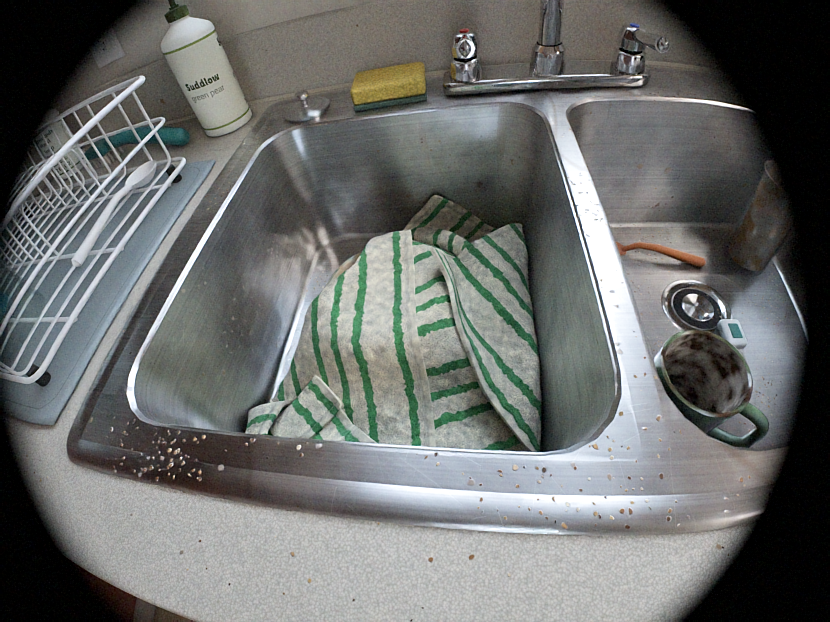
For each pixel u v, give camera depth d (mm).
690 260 433
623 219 497
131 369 262
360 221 561
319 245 577
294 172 491
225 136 486
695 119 372
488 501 171
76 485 213
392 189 510
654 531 150
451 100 422
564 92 395
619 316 218
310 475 195
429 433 354
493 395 352
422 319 368
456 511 171
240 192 398
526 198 459
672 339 290
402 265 419
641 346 204
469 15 419
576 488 168
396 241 436
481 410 370
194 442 217
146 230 374
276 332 460
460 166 471
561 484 171
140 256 347
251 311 412
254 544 180
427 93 444
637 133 401
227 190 388
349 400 374
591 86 390
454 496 176
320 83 512
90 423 239
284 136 456
